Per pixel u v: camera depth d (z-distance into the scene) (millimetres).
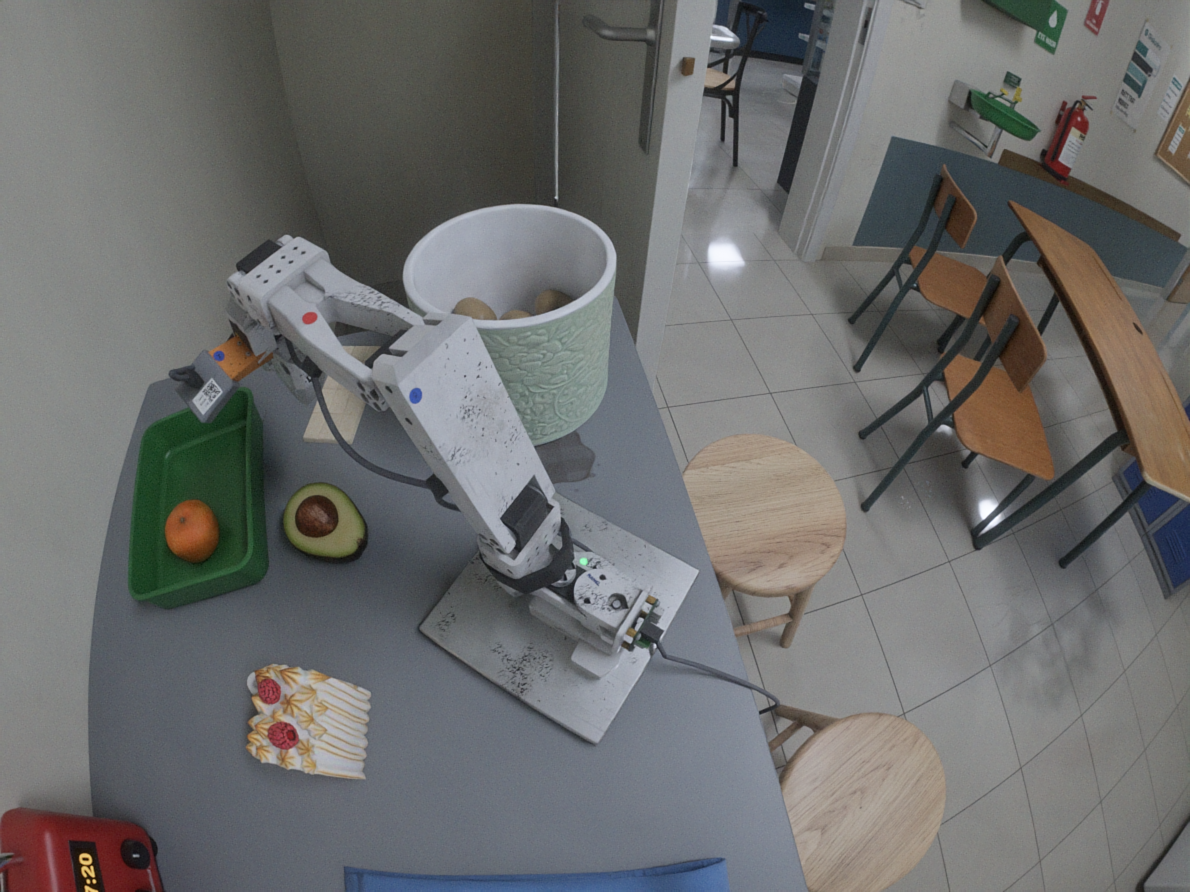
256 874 267
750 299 1817
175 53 491
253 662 381
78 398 400
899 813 539
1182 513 1054
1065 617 1131
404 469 506
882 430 1505
